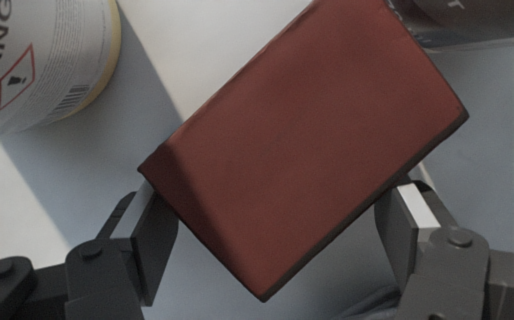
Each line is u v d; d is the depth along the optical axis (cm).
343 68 10.5
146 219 10.9
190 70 15.2
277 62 10.4
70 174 15.4
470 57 16.0
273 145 10.7
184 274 16.6
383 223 12.5
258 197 10.9
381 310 15.8
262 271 11.3
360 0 10.3
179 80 15.2
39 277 9.5
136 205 11.5
